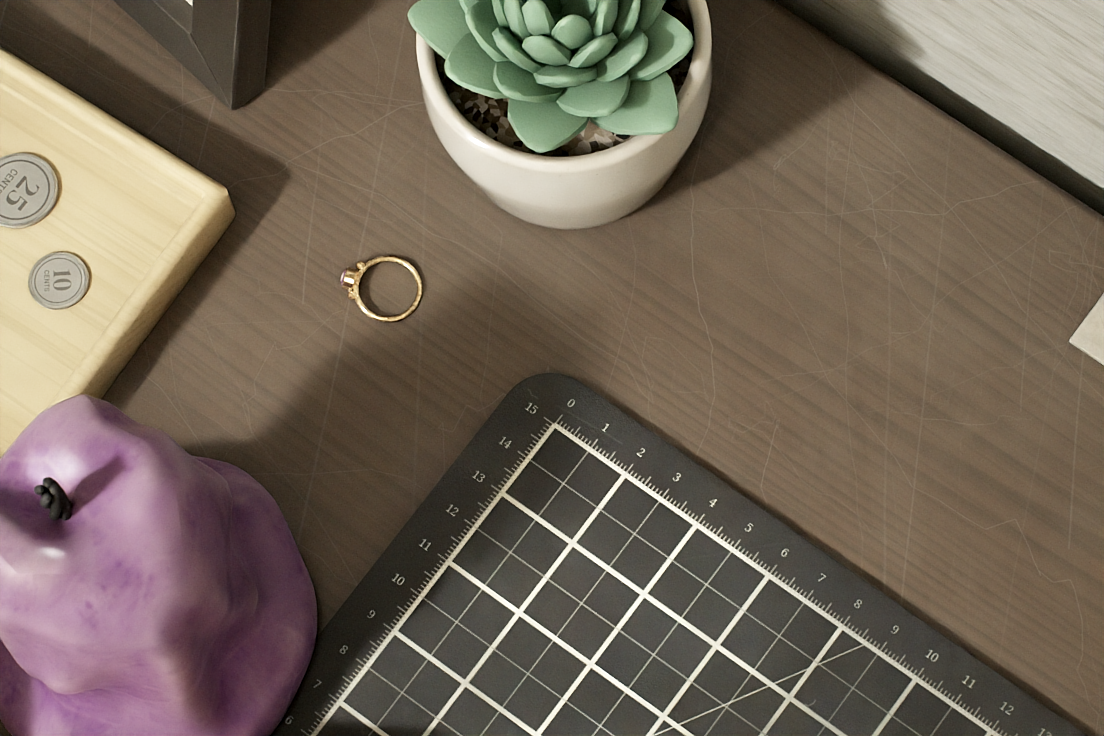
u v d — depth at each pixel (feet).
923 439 3.069
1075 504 3.043
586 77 2.899
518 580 3.033
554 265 3.139
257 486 2.999
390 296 3.136
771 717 2.983
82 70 3.225
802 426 3.078
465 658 3.012
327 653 3.019
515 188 2.996
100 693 2.849
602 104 2.901
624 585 3.028
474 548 3.045
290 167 3.183
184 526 2.709
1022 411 3.074
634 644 3.010
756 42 3.204
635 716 2.989
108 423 2.733
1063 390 3.078
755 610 3.015
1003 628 3.009
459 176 3.172
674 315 3.118
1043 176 3.248
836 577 3.022
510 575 3.035
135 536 2.691
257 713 2.931
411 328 3.125
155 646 2.716
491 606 3.027
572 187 2.974
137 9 3.202
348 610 3.031
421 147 3.184
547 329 3.119
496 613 3.024
